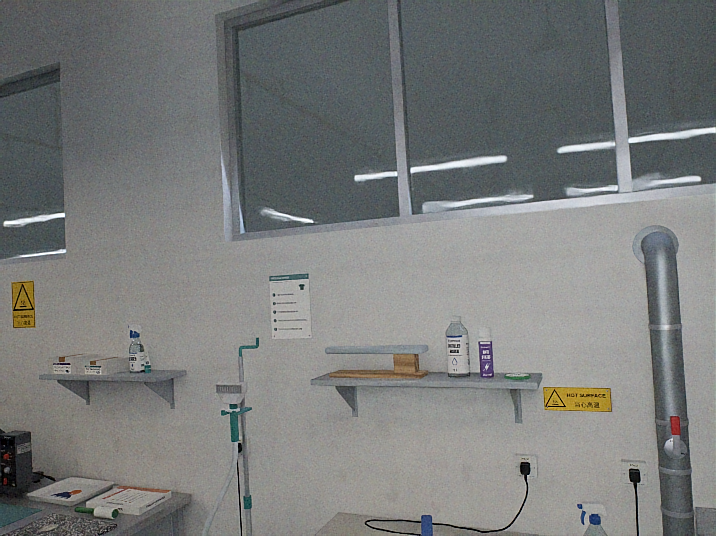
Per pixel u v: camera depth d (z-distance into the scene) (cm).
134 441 291.9
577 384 208.1
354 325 243.7
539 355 213.5
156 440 286.1
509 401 217.7
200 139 277.2
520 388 195.0
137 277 292.2
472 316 223.7
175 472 281.2
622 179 209.2
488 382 199.4
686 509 178.8
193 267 278.0
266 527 260.0
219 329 271.5
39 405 320.2
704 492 191.6
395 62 245.0
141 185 291.8
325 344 249.1
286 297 256.7
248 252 265.4
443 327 228.3
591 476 205.8
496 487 219.2
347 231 245.5
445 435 227.4
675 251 194.7
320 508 249.2
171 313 283.1
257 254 263.5
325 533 222.1
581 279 208.0
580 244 208.2
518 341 216.6
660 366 182.6
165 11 287.0
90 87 307.1
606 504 203.7
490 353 206.4
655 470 197.6
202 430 274.9
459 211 233.2
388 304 237.7
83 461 306.2
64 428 312.1
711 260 191.6
